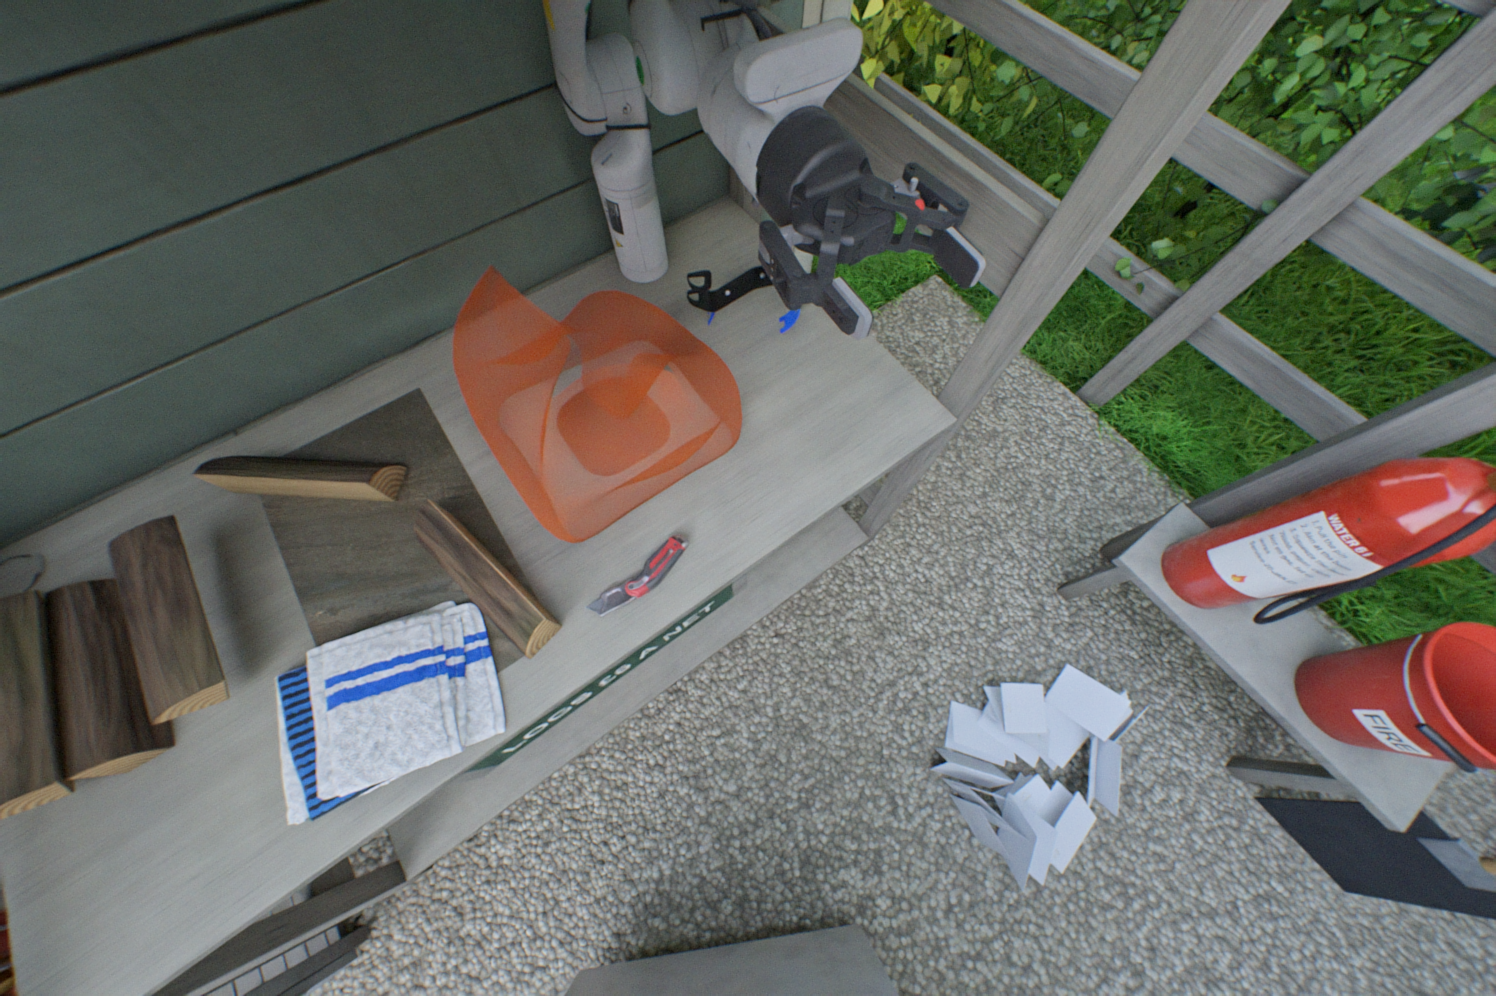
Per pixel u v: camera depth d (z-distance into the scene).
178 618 0.576
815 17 0.833
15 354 0.570
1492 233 1.275
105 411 0.662
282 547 0.700
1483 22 0.760
